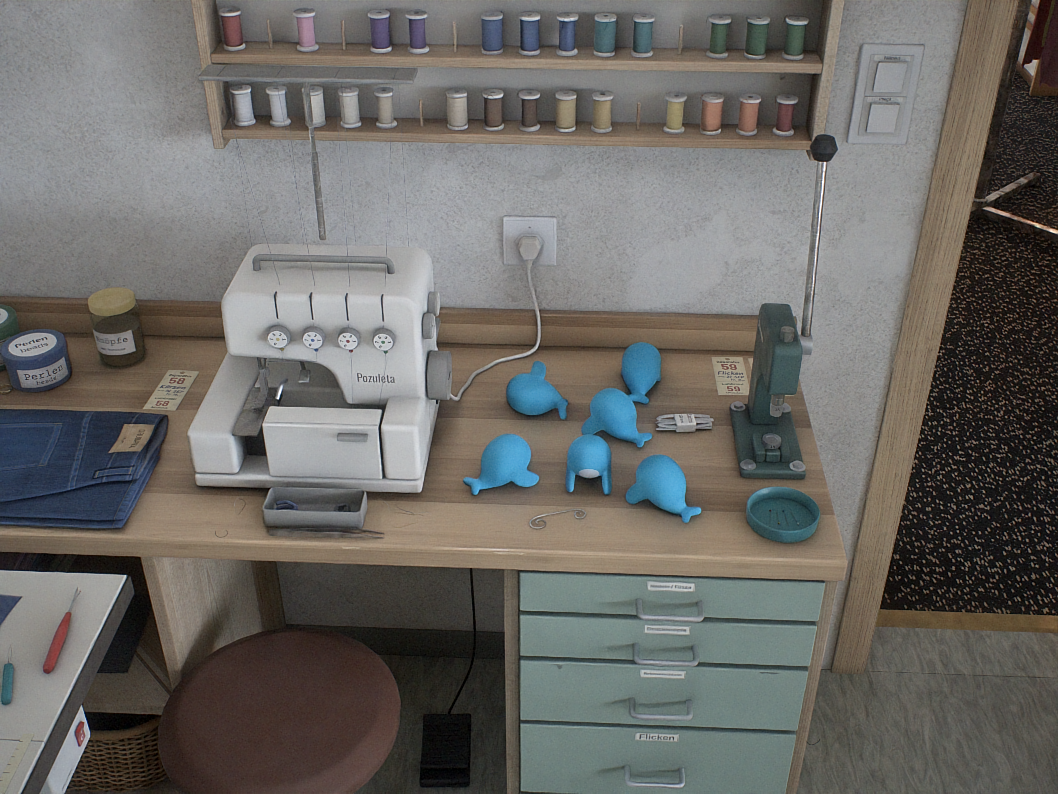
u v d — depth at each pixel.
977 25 1.614
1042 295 3.613
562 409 1.722
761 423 1.706
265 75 1.512
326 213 1.835
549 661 1.619
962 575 2.560
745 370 1.858
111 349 1.838
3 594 1.419
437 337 1.920
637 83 1.683
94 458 1.626
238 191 1.822
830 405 1.986
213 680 1.662
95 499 1.570
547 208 1.812
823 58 1.591
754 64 1.597
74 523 1.537
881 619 2.444
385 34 1.621
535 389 1.718
